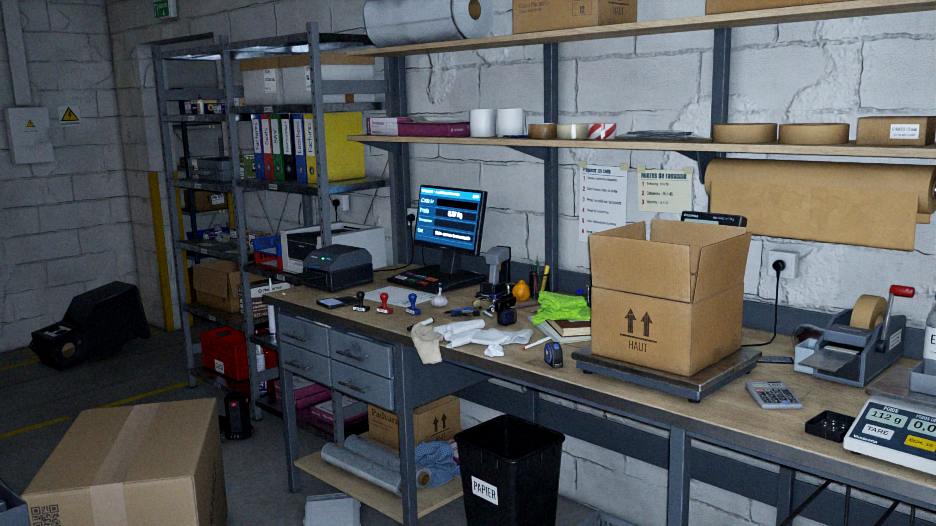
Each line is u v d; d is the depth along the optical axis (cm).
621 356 211.2
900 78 216.7
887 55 218.0
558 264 313.5
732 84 250.6
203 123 637.3
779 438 176.3
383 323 275.7
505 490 270.4
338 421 364.9
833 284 238.8
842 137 210.2
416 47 306.1
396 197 372.7
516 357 235.9
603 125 261.2
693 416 189.5
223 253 415.4
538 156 297.2
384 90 360.8
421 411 372.0
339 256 321.6
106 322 529.7
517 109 290.6
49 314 571.8
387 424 349.7
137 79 555.5
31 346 519.9
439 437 345.5
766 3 209.7
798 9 203.4
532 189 316.4
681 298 195.6
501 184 327.8
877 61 220.0
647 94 272.6
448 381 295.6
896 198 199.0
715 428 184.8
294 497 338.2
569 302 260.6
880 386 175.3
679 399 200.2
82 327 517.2
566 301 260.5
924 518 231.6
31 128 537.5
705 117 258.9
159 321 599.4
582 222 301.4
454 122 300.8
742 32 245.5
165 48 607.4
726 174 230.3
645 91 273.0
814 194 213.2
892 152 191.7
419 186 364.1
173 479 247.4
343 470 329.1
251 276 444.8
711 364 206.5
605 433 307.6
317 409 389.9
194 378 473.4
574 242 305.9
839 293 238.0
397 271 358.3
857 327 211.1
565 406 320.9
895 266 225.7
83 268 584.7
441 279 326.0
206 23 475.3
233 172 393.3
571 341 249.1
